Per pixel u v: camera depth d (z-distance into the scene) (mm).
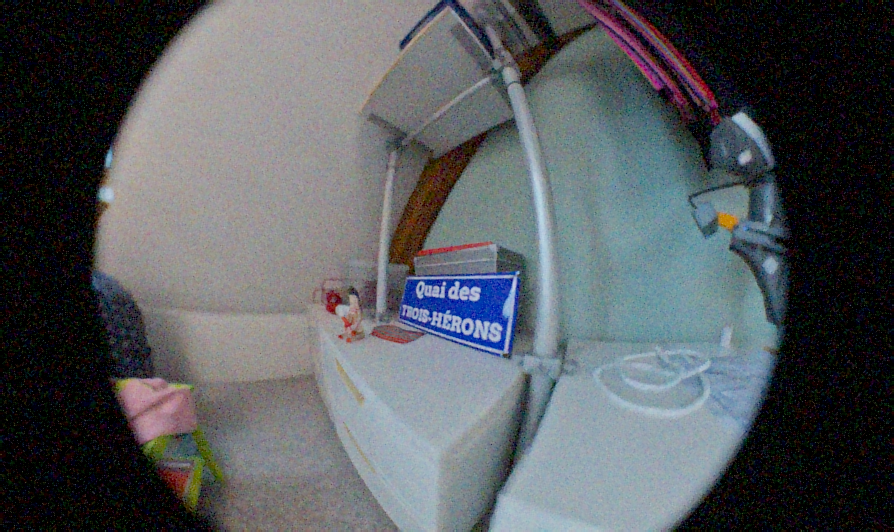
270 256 743
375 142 771
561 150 506
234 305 690
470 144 776
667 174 253
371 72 530
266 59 250
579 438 105
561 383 217
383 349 386
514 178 647
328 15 249
